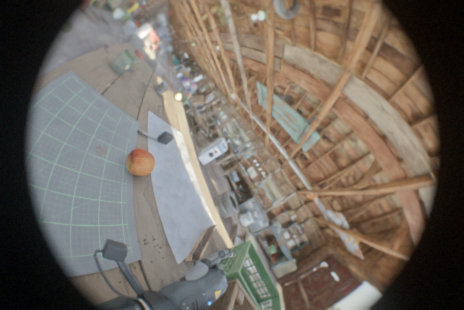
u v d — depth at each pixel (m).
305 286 1.339
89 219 0.074
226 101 6.682
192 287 0.071
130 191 0.187
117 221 0.121
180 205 0.332
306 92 2.500
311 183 3.038
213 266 0.127
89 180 0.103
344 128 1.898
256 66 1.918
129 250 0.107
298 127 1.895
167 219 0.245
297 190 3.598
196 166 0.655
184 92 4.213
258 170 4.414
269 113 2.595
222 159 4.335
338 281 0.877
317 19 0.837
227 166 4.894
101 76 0.183
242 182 4.408
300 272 1.849
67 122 0.077
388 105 0.335
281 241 2.553
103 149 0.157
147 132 0.359
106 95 0.201
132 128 0.282
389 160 0.440
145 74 0.520
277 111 2.329
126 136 0.245
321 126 2.456
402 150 0.294
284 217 3.293
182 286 0.068
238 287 0.111
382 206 1.049
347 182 1.963
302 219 3.123
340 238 1.958
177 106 0.900
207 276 0.094
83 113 0.118
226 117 5.972
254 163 4.453
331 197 2.406
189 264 0.198
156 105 0.523
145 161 0.215
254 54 1.689
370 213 1.307
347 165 1.948
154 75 0.667
